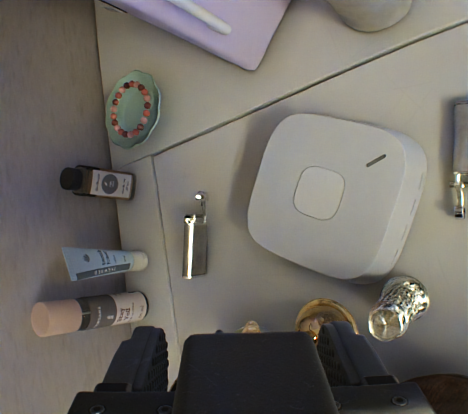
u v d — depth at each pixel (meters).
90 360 0.531
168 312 0.531
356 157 0.369
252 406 0.085
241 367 0.097
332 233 0.376
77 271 0.482
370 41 0.413
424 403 0.115
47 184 0.547
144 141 0.549
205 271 0.498
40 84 0.575
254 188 0.424
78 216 0.571
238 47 0.432
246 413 0.083
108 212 0.612
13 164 0.517
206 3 0.379
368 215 0.360
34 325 0.453
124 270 0.530
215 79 0.516
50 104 0.581
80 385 0.511
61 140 0.581
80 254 0.495
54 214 0.544
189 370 0.097
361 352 0.153
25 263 0.498
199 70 0.531
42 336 0.445
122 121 0.596
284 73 0.463
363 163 0.365
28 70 0.565
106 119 0.595
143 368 0.148
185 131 0.537
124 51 0.612
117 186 0.554
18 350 0.464
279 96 0.465
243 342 0.107
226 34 0.376
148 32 0.587
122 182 0.560
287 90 0.460
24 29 0.573
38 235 0.520
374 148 0.361
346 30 0.427
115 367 0.147
